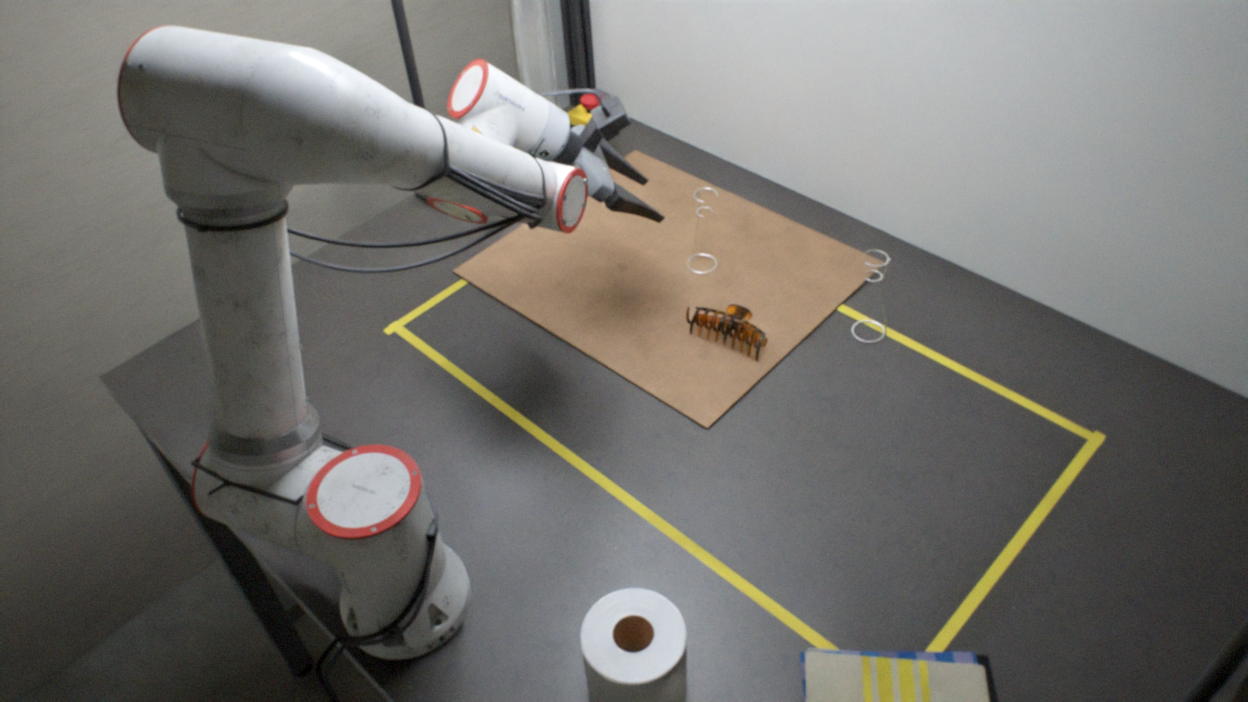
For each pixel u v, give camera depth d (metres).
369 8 1.851
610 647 0.930
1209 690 0.810
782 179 1.645
